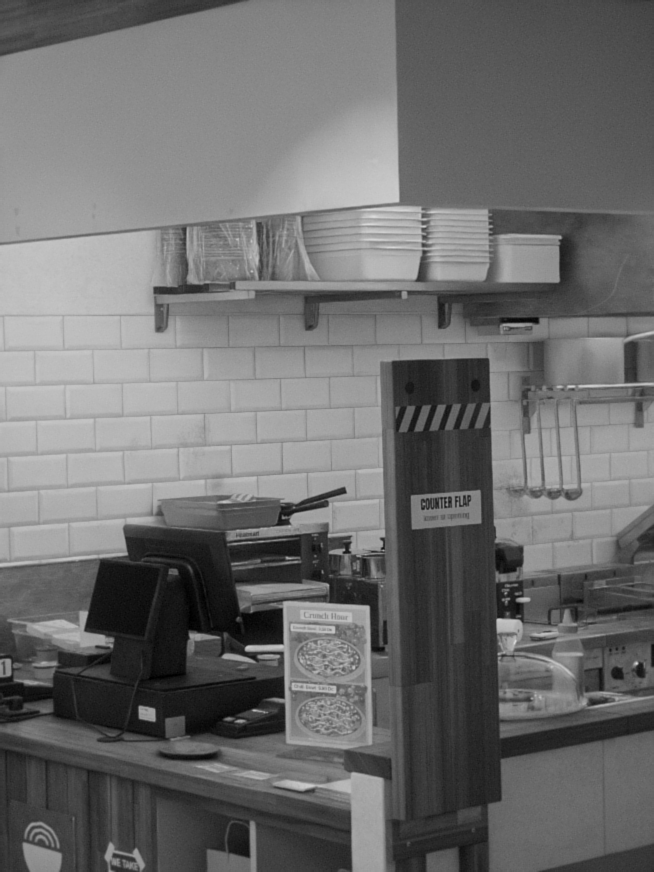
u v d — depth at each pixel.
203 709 4.798
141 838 4.521
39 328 6.246
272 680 4.921
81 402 6.341
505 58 4.404
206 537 4.884
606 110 4.596
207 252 6.248
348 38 4.320
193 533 4.927
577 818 4.203
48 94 5.160
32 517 6.240
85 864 4.688
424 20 4.261
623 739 4.284
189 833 4.530
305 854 4.309
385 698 6.338
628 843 4.297
